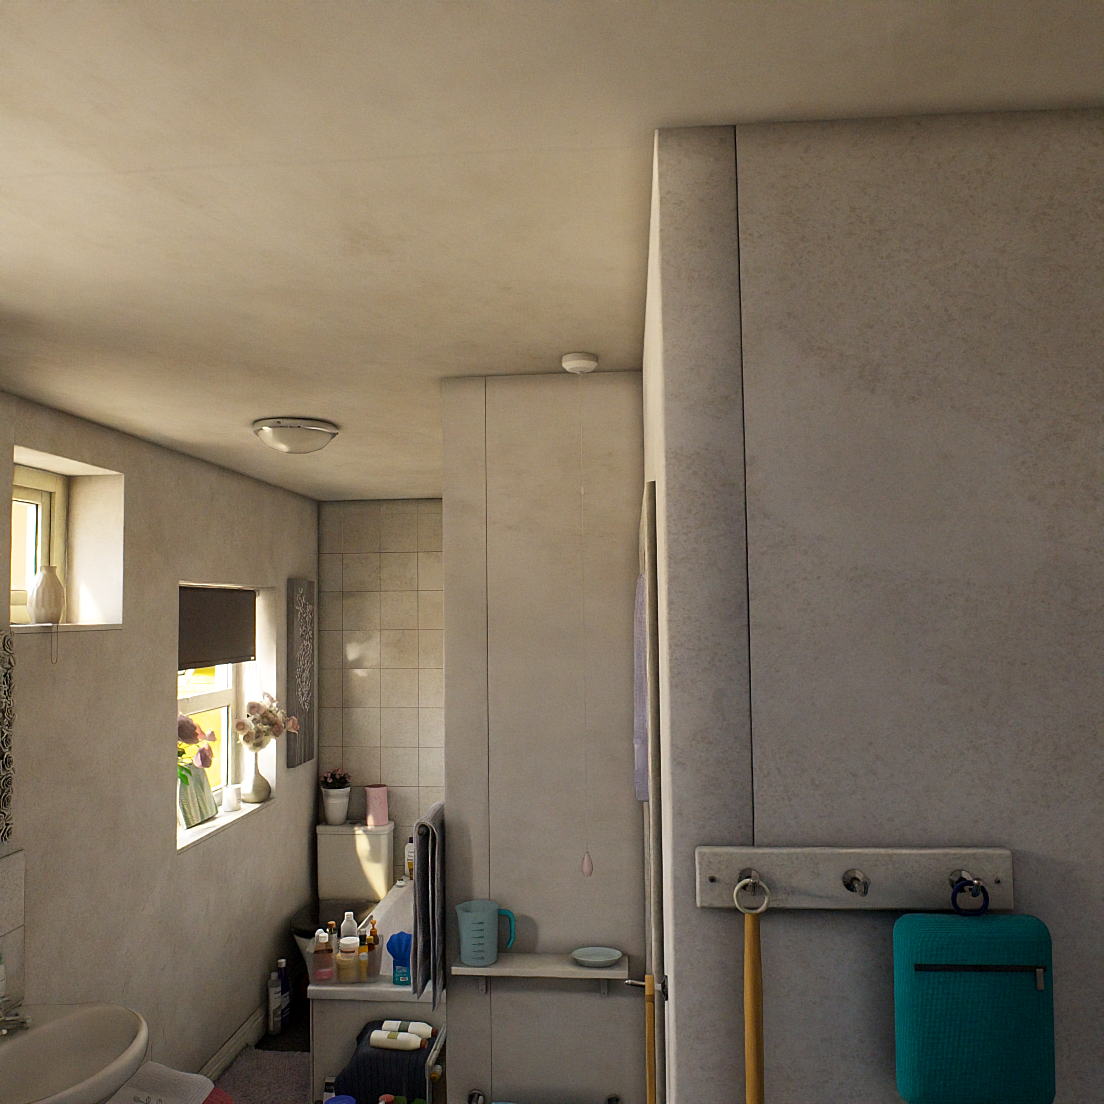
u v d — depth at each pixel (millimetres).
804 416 1099
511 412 2329
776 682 1084
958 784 1059
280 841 4285
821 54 983
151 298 1723
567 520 2300
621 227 1432
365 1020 3243
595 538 2291
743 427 1107
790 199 1116
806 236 1112
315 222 1398
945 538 1076
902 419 1089
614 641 2272
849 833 1067
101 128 1112
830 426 1096
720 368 1112
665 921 1268
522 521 2310
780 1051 1059
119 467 2977
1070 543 1063
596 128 1134
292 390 2459
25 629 2493
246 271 1595
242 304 1766
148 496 3157
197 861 3460
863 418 1093
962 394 1084
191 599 3634
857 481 1089
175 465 3352
